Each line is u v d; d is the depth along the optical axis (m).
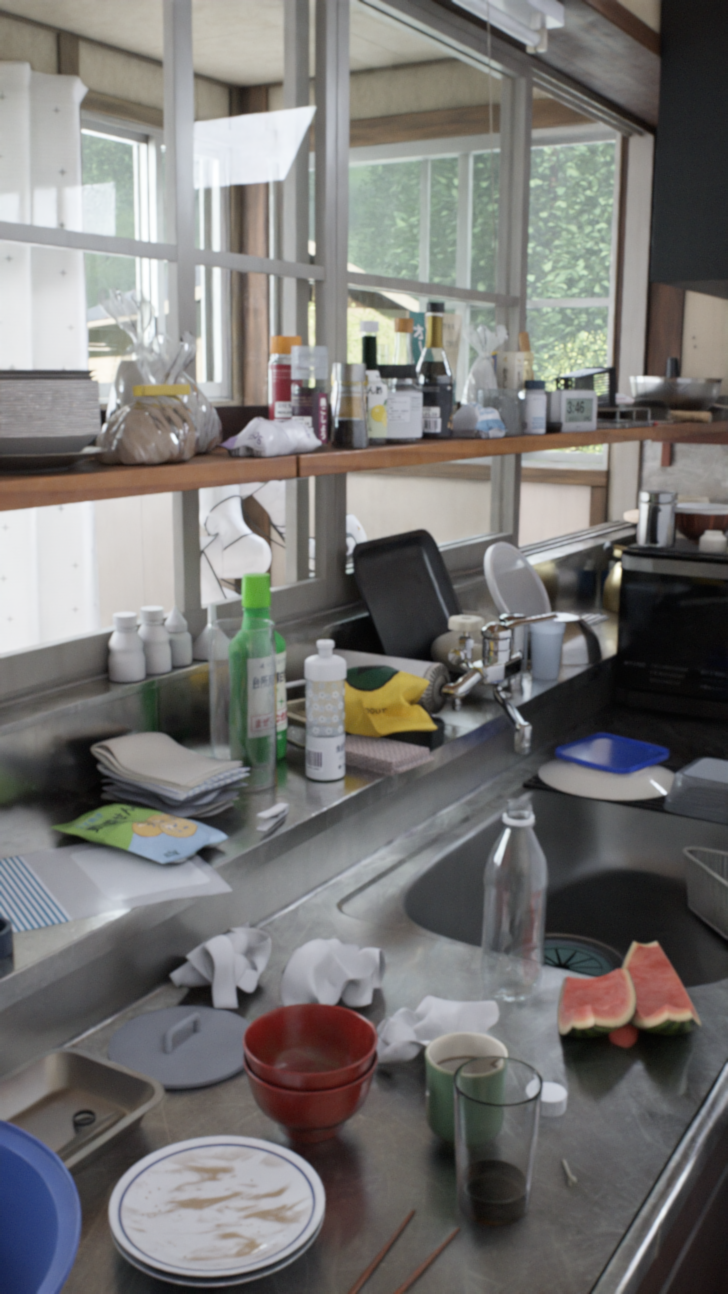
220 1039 1.209
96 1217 0.955
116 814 1.473
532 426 2.287
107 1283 0.883
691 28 2.544
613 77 2.776
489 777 2.022
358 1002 1.273
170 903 1.318
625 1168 1.022
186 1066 1.160
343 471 1.689
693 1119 1.095
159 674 1.718
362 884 1.610
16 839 1.455
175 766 1.575
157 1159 0.985
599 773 1.979
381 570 2.237
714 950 1.836
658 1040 1.227
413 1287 0.883
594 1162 1.031
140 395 1.411
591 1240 0.934
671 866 2.086
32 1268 0.825
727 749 2.229
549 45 2.518
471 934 1.821
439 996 1.316
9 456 1.225
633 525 3.557
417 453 1.864
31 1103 1.104
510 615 2.234
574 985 1.279
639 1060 1.190
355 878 1.630
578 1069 1.174
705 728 2.365
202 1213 0.938
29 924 1.227
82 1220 0.951
